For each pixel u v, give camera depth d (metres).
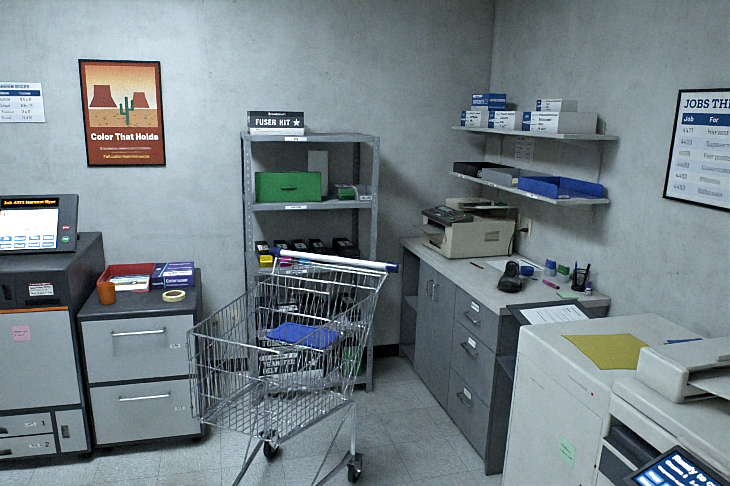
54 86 2.879
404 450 2.773
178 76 3.033
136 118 3.022
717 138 1.897
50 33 2.809
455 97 3.498
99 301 2.559
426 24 3.328
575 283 2.586
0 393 2.383
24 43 2.788
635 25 2.265
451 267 2.947
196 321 2.576
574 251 2.754
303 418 3.045
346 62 3.260
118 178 3.085
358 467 2.495
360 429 2.952
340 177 3.431
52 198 2.545
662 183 2.170
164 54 2.985
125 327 2.490
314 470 2.598
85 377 2.499
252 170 3.276
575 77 2.680
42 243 2.468
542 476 1.803
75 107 2.933
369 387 3.344
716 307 1.942
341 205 3.002
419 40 3.342
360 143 3.410
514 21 3.205
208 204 3.258
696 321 2.032
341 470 2.603
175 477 2.513
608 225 2.498
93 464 2.580
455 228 3.057
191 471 2.561
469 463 2.675
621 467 1.399
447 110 3.506
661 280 2.197
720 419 1.231
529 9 3.043
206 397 3.239
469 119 3.263
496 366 2.431
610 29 2.416
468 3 3.364
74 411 2.495
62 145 2.963
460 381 2.788
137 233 3.190
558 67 2.811
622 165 2.390
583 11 2.590
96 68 2.903
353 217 3.514
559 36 2.787
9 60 2.789
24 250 2.441
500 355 2.419
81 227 3.098
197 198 3.231
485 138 3.627
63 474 2.496
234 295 3.443
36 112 2.882
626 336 1.830
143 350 2.540
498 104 3.134
